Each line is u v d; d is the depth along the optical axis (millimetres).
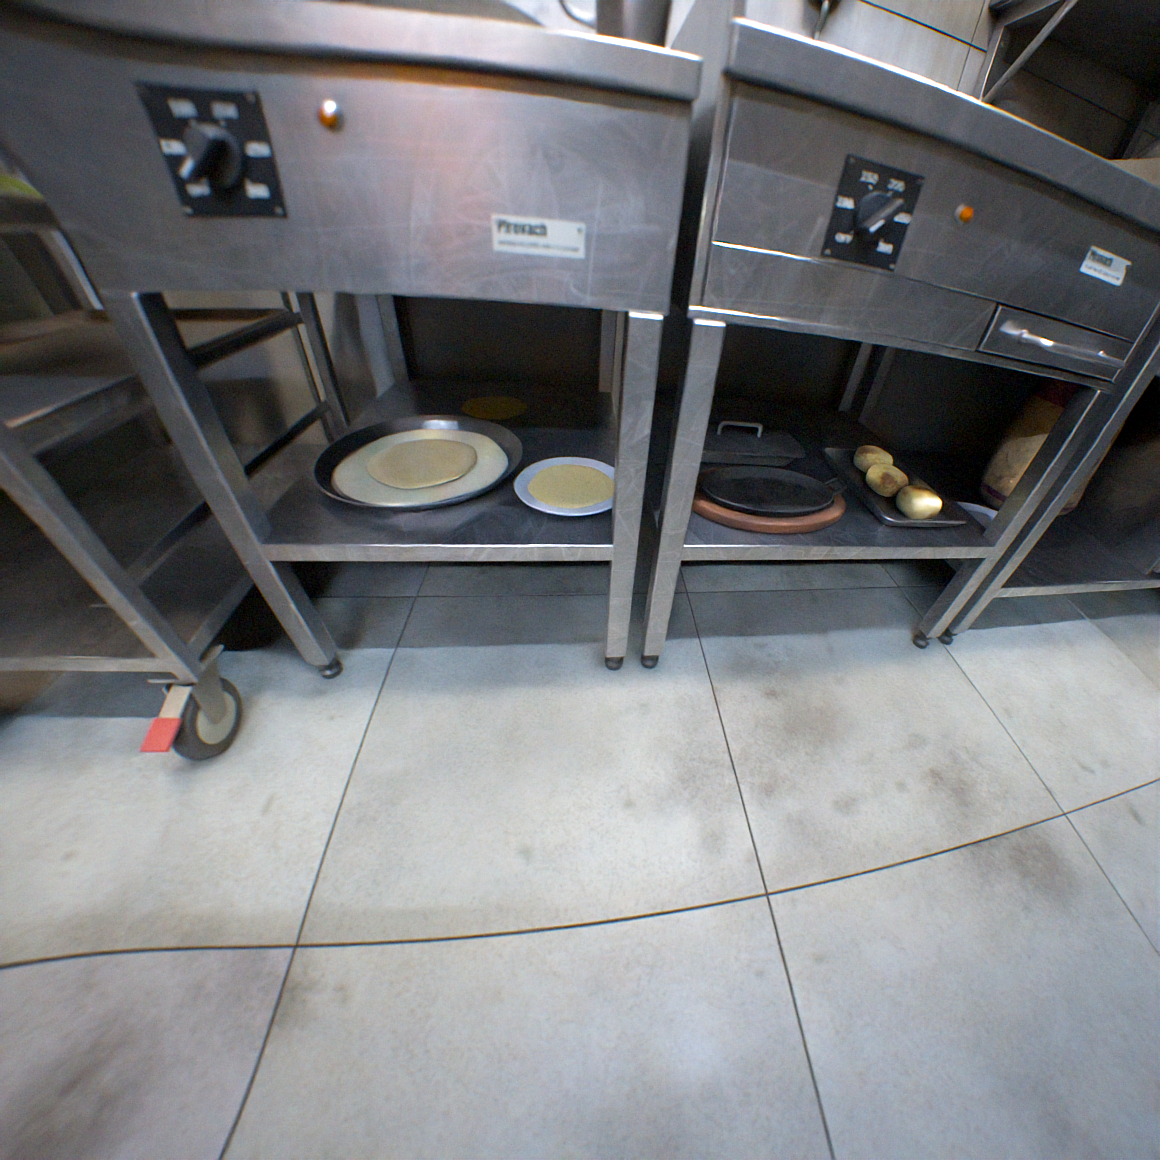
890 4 720
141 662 482
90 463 808
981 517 1066
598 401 1062
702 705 776
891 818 646
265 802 547
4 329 551
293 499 610
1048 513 730
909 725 788
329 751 620
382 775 606
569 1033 416
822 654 906
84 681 622
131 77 257
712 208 384
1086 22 694
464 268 385
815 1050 420
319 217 338
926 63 789
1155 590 1288
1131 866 595
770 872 572
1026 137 350
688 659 855
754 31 289
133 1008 365
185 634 517
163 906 432
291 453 902
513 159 338
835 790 676
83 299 668
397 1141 331
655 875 556
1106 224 425
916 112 333
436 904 495
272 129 293
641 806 626
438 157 328
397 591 894
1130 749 780
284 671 710
